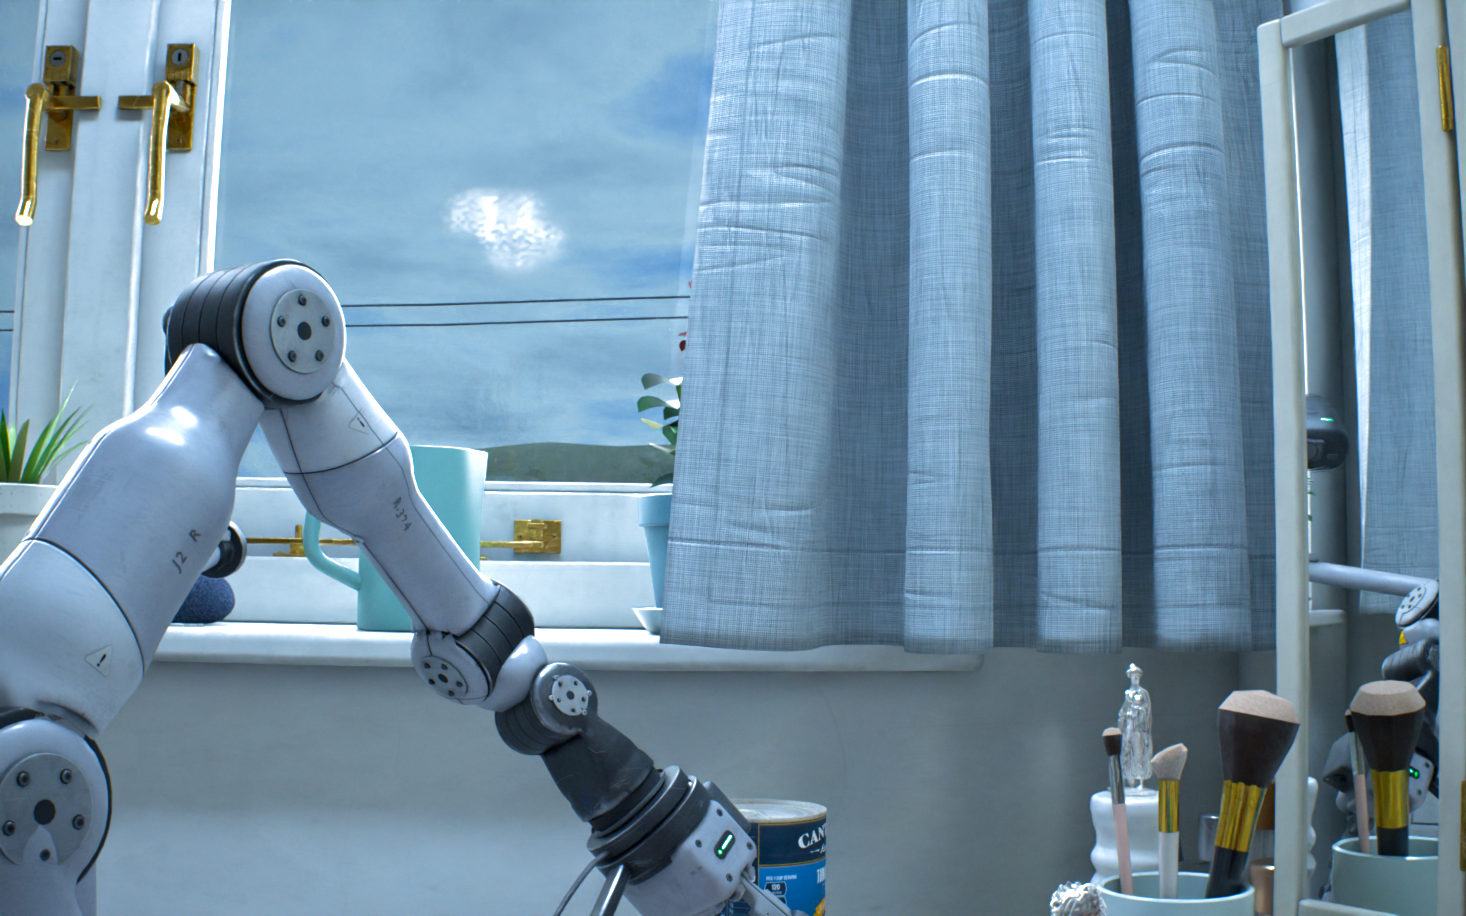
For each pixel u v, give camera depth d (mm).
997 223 1114
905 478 1093
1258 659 1141
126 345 1287
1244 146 1103
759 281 1002
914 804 1155
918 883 1150
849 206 1113
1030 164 1097
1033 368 1087
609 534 1326
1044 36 1015
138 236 1305
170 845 1119
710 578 989
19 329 1312
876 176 1124
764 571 991
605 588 1294
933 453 984
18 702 549
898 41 1127
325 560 1138
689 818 783
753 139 1012
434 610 758
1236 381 980
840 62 1029
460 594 761
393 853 1129
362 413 702
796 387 1003
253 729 1131
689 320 1014
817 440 1020
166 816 1121
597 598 1293
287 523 1311
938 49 1004
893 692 1162
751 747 1152
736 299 1004
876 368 1113
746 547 990
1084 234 991
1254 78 1105
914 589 988
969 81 1003
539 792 1140
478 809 1136
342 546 1312
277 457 711
